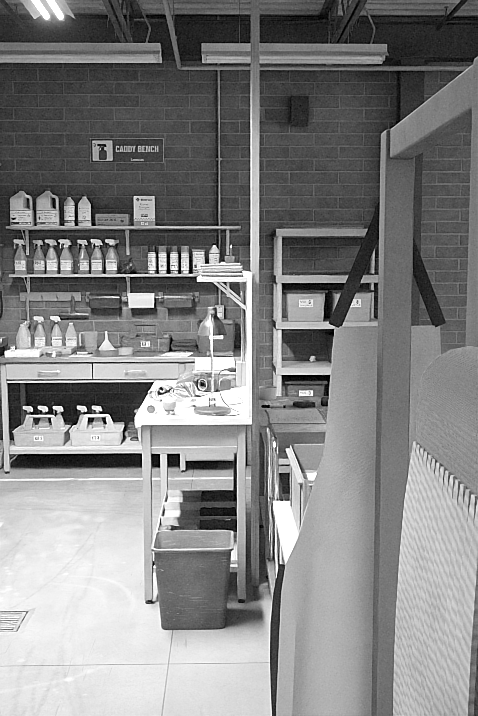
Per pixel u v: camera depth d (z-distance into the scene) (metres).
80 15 6.612
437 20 6.678
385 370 1.139
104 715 2.948
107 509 5.422
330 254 6.865
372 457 1.226
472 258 0.729
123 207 6.784
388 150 1.107
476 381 0.447
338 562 1.238
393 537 1.166
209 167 6.766
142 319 6.892
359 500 1.229
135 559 4.504
